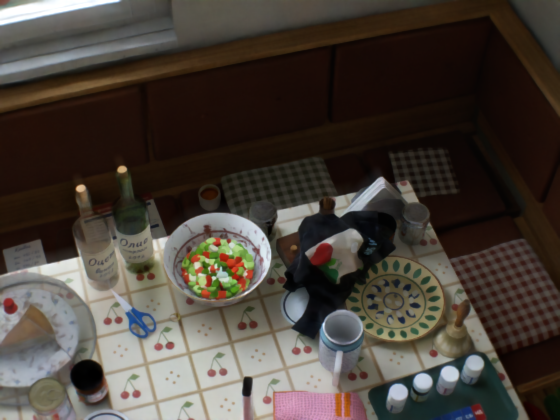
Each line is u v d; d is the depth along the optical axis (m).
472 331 1.840
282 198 2.397
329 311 1.824
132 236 1.803
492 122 2.440
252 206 1.930
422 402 1.734
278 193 2.407
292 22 2.229
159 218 2.393
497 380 1.758
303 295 1.885
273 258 1.952
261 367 1.784
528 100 2.211
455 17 2.265
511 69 2.260
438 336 1.815
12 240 2.341
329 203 2.011
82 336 1.821
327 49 2.238
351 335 1.792
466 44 2.369
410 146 2.570
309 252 1.788
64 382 1.730
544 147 2.186
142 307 1.868
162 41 2.099
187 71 2.134
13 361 1.673
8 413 1.707
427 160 2.529
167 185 2.509
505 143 2.392
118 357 1.792
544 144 2.183
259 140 2.479
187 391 1.747
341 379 1.768
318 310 1.828
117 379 1.761
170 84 2.162
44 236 2.351
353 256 1.799
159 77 2.121
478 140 2.679
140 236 1.812
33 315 1.708
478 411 1.697
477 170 2.516
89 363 1.693
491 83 2.390
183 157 2.438
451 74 2.447
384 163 2.527
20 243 2.329
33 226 2.373
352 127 2.557
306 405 1.695
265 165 2.571
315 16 2.237
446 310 1.872
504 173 2.612
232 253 1.894
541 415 1.991
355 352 1.718
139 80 2.109
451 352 1.795
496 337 2.137
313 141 2.553
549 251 2.360
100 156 2.280
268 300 1.884
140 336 1.818
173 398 1.737
